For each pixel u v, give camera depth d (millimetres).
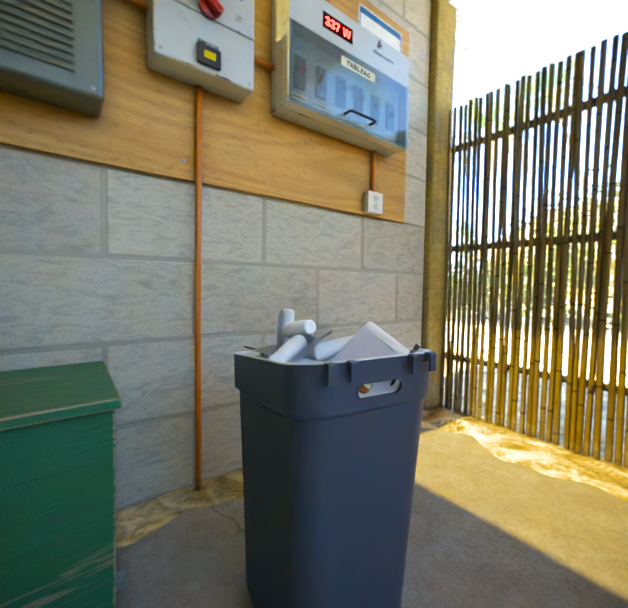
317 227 1248
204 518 868
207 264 1004
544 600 662
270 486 491
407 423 456
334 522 417
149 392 922
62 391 577
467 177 1591
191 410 996
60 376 666
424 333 1658
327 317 1298
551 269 1325
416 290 1629
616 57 1163
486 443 1316
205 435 1024
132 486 908
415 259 1613
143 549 765
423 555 762
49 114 751
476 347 1569
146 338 912
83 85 699
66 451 517
